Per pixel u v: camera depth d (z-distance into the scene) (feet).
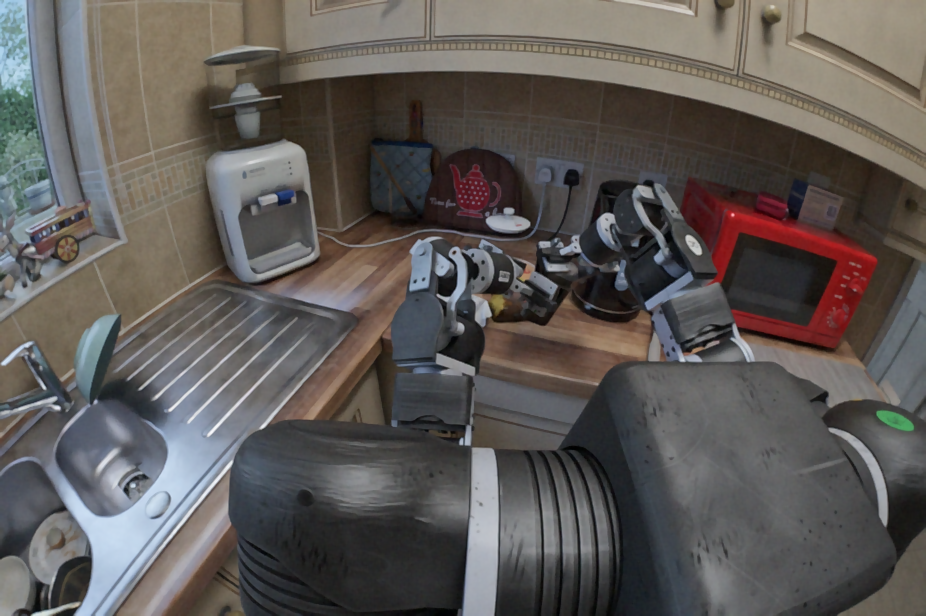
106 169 1.751
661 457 0.328
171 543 1.025
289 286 2.733
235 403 1.708
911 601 1.568
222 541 1.106
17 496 1.016
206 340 2.133
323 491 0.322
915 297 3.542
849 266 1.726
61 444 1.287
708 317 1.094
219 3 2.111
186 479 1.301
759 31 1.356
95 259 1.821
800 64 1.336
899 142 1.193
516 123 3.368
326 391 1.832
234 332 2.219
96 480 1.456
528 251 3.355
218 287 2.701
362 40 2.168
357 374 2.049
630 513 0.321
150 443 1.668
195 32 2.037
